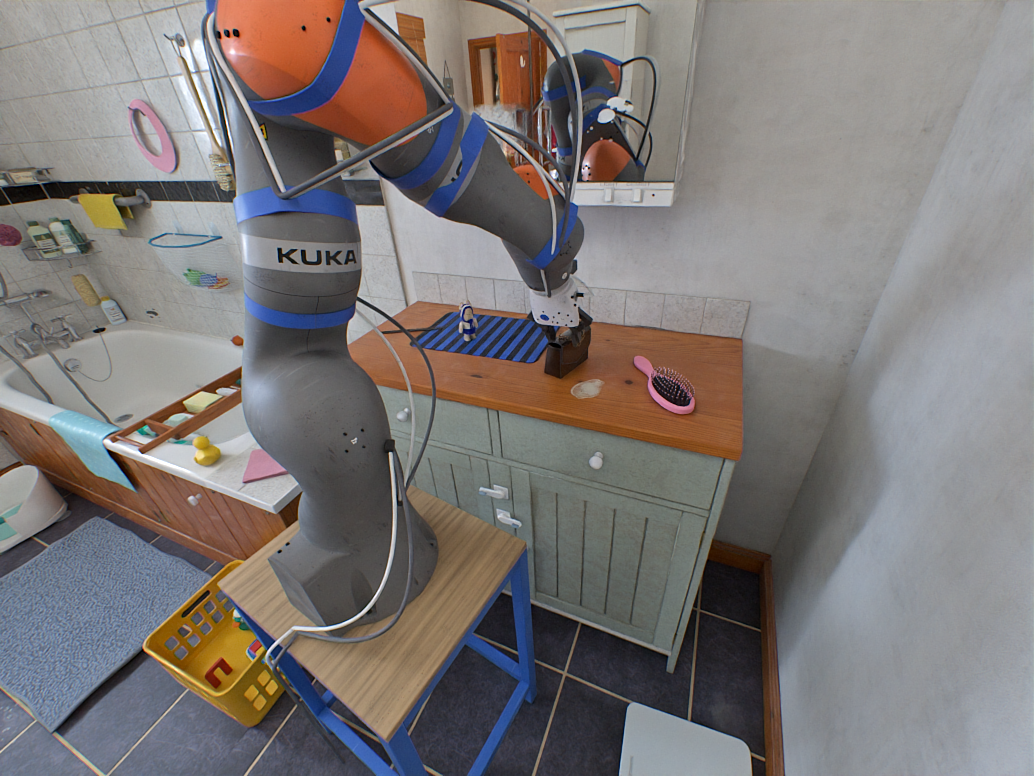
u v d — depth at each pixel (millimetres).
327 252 493
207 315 2014
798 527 1211
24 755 1165
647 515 952
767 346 1095
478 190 584
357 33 397
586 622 1279
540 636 1349
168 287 2022
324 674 658
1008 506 486
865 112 806
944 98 757
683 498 886
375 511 654
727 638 1312
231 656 1349
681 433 806
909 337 785
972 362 595
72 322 2181
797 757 924
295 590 671
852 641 782
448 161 541
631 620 1195
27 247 1993
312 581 642
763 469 1282
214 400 1551
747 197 948
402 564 728
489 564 801
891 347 849
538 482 1039
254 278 493
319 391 540
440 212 600
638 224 1066
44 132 1790
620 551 1061
